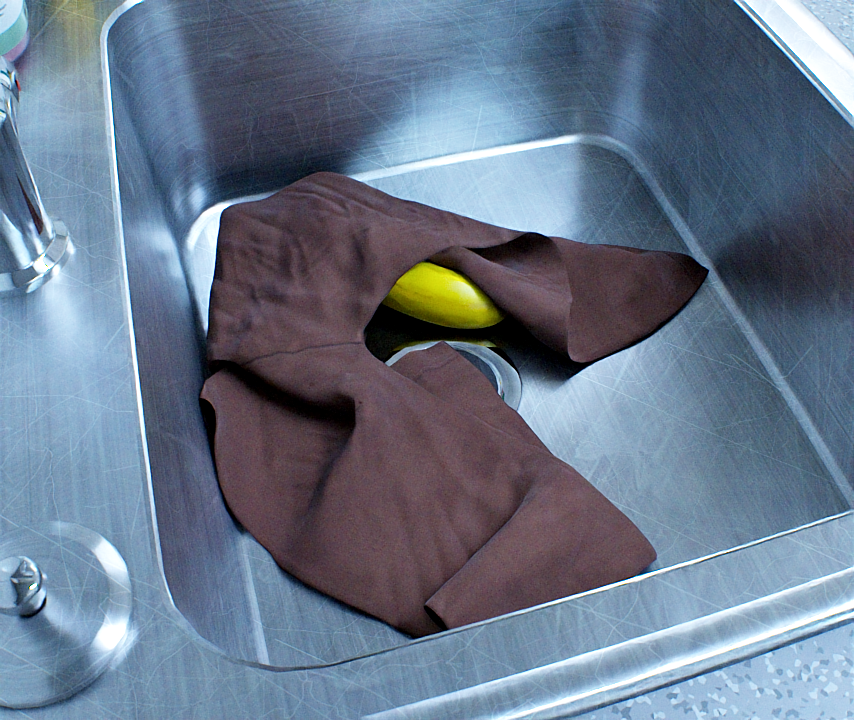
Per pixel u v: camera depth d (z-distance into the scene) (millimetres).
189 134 646
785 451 554
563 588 484
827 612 306
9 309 401
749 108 570
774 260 575
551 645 304
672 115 663
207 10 592
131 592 312
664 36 650
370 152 704
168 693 294
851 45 529
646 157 713
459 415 564
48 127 483
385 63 655
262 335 581
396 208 650
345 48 638
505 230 631
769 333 594
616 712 291
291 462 551
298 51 630
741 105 577
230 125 656
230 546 506
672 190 683
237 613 462
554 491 513
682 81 640
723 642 301
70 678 291
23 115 490
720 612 309
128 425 361
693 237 665
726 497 535
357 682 297
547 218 684
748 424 567
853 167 486
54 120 486
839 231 508
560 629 307
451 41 657
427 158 721
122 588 312
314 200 648
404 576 498
